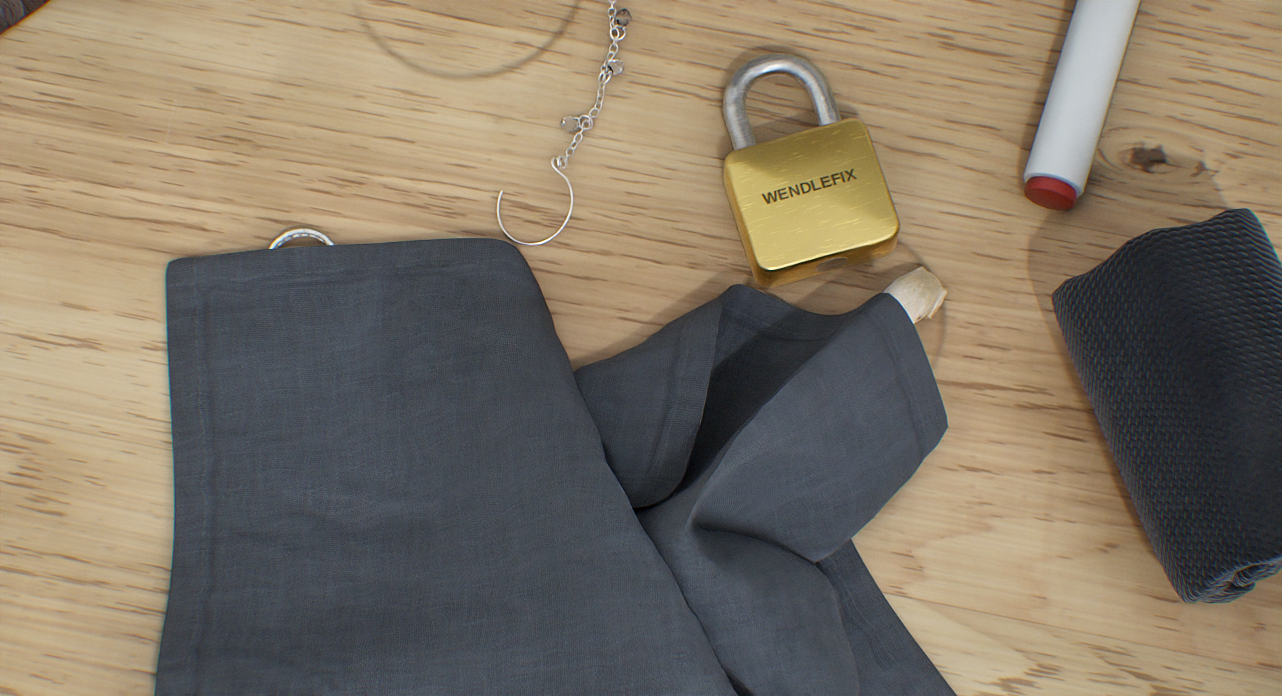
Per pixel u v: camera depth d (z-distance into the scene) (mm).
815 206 733
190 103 759
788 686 680
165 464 729
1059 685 710
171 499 726
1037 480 726
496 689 683
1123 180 751
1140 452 688
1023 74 760
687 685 659
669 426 713
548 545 687
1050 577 719
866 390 707
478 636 689
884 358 708
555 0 767
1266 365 680
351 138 756
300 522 719
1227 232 692
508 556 693
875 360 706
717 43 763
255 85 760
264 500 723
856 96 759
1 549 722
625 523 675
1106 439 701
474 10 767
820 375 697
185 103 759
